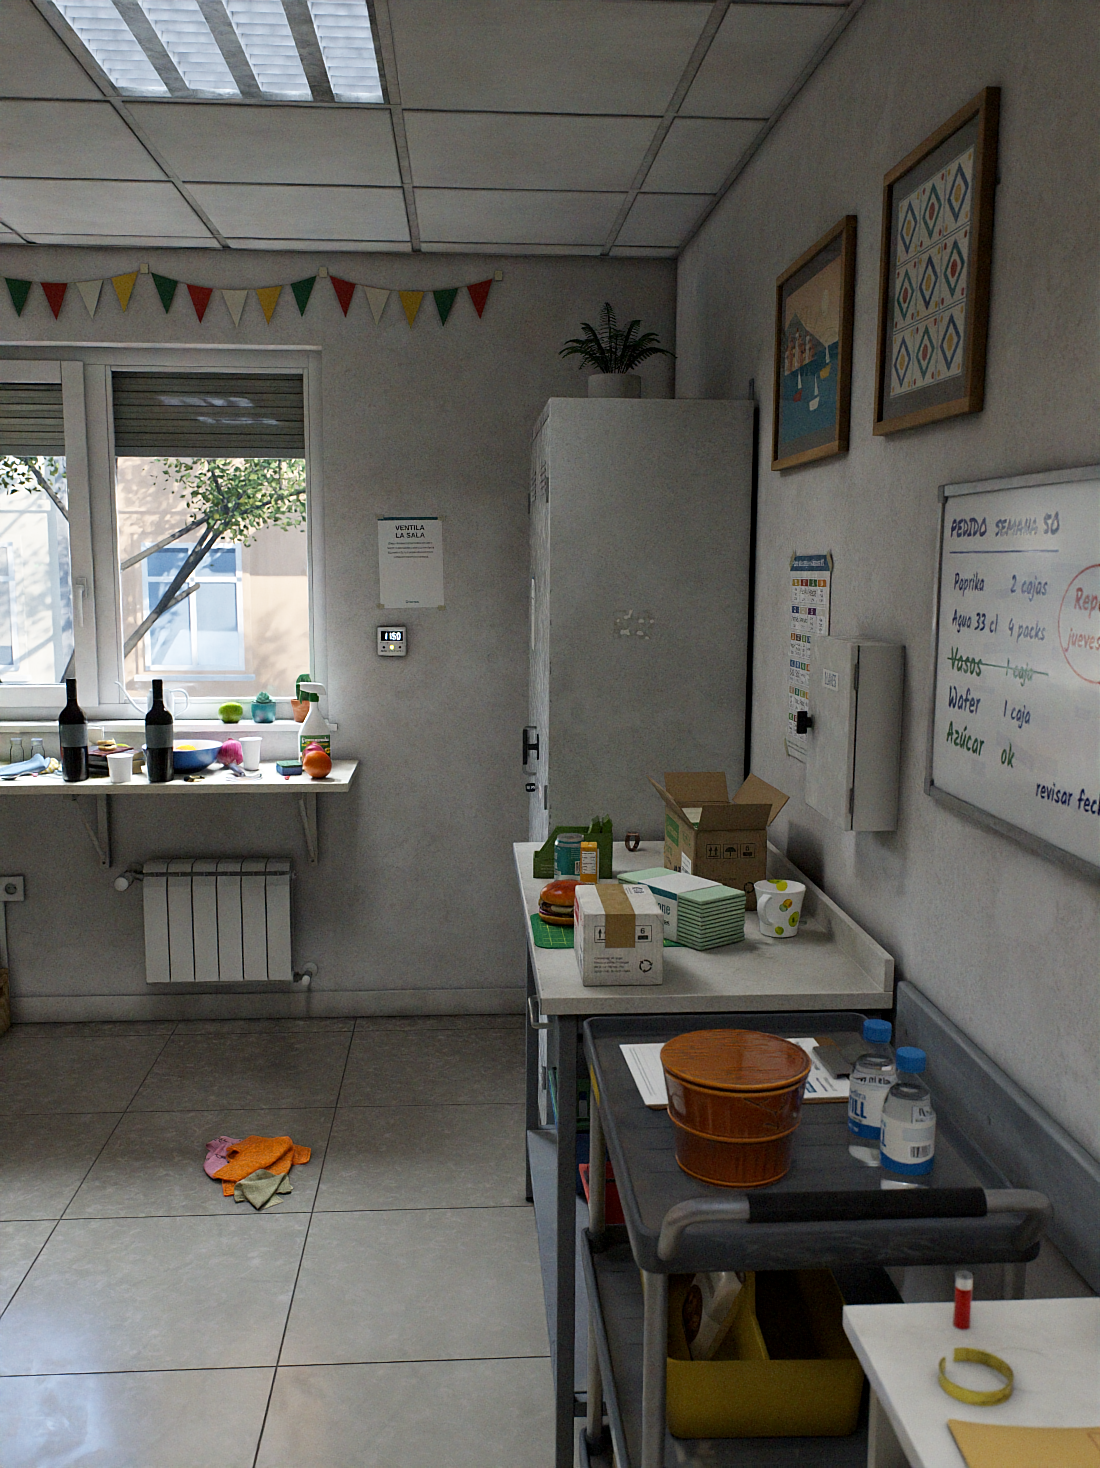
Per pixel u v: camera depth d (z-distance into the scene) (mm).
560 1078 2059
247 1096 3796
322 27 2407
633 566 3049
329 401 4167
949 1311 1187
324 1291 2797
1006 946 1663
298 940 4412
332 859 4380
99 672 4339
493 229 3816
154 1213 3123
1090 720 1417
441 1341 2622
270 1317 2701
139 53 2531
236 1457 2284
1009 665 1626
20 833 4299
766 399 2960
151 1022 4389
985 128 1675
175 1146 3475
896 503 2077
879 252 2157
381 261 4116
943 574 1848
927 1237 1363
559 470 3006
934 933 1917
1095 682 1406
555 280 4160
